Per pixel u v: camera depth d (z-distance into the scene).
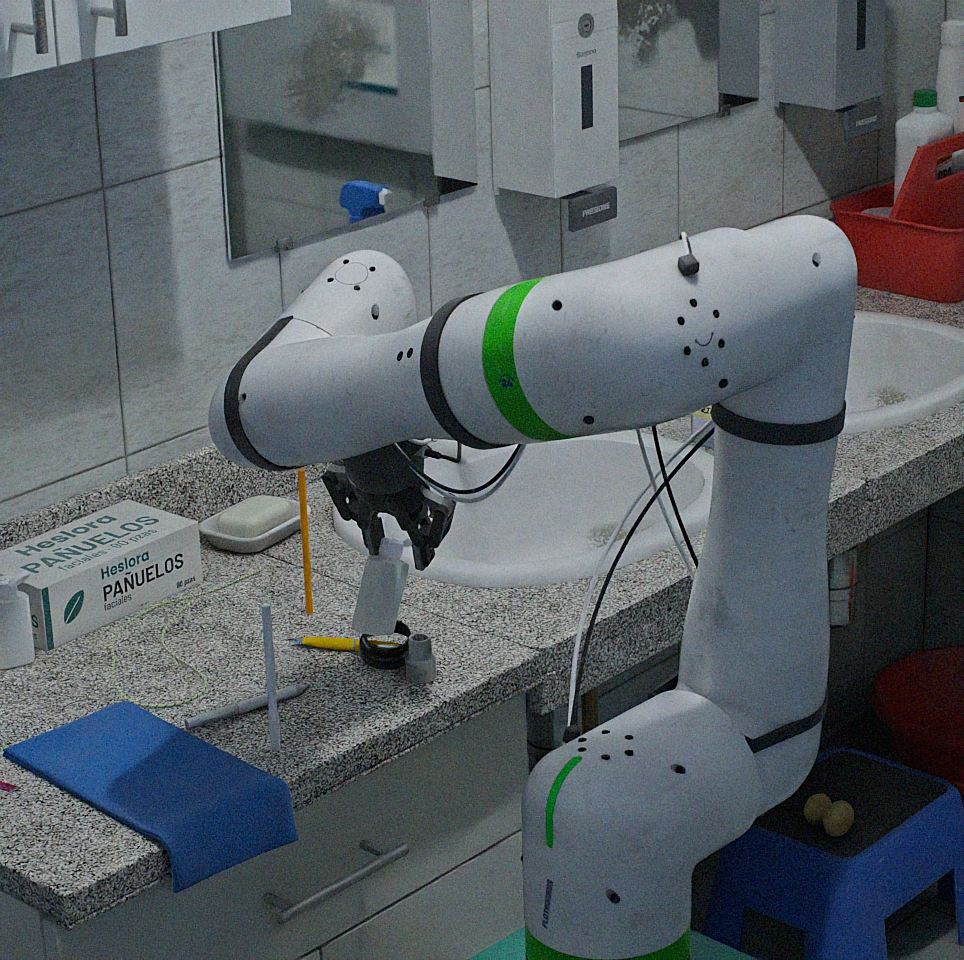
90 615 2.540
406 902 2.435
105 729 2.324
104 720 2.340
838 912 3.239
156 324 2.711
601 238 3.275
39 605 2.488
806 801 3.385
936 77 3.823
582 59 2.985
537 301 1.779
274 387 2.006
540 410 1.786
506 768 2.510
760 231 1.855
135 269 2.669
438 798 2.436
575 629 2.520
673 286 1.730
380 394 1.918
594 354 1.722
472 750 2.460
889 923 3.490
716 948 2.100
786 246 1.838
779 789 2.013
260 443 2.038
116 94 2.593
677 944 1.943
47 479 2.643
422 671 2.407
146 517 2.651
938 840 3.358
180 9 2.321
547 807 1.889
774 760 1.997
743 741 1.970
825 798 3.306
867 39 3.448
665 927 1.923
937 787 3.410
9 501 2.610
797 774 2.027
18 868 2.093
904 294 3.570
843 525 2.860
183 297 2.732
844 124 3.443
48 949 2.096
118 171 2.619
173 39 2.323
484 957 2.098
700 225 3.437
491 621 2.544
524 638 2.503
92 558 2.548
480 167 3.059
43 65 2.213
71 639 2.527
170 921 2.184
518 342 1.778
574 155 3.015
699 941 2.111
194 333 2.758
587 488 3.024
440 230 3.030
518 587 2.624
